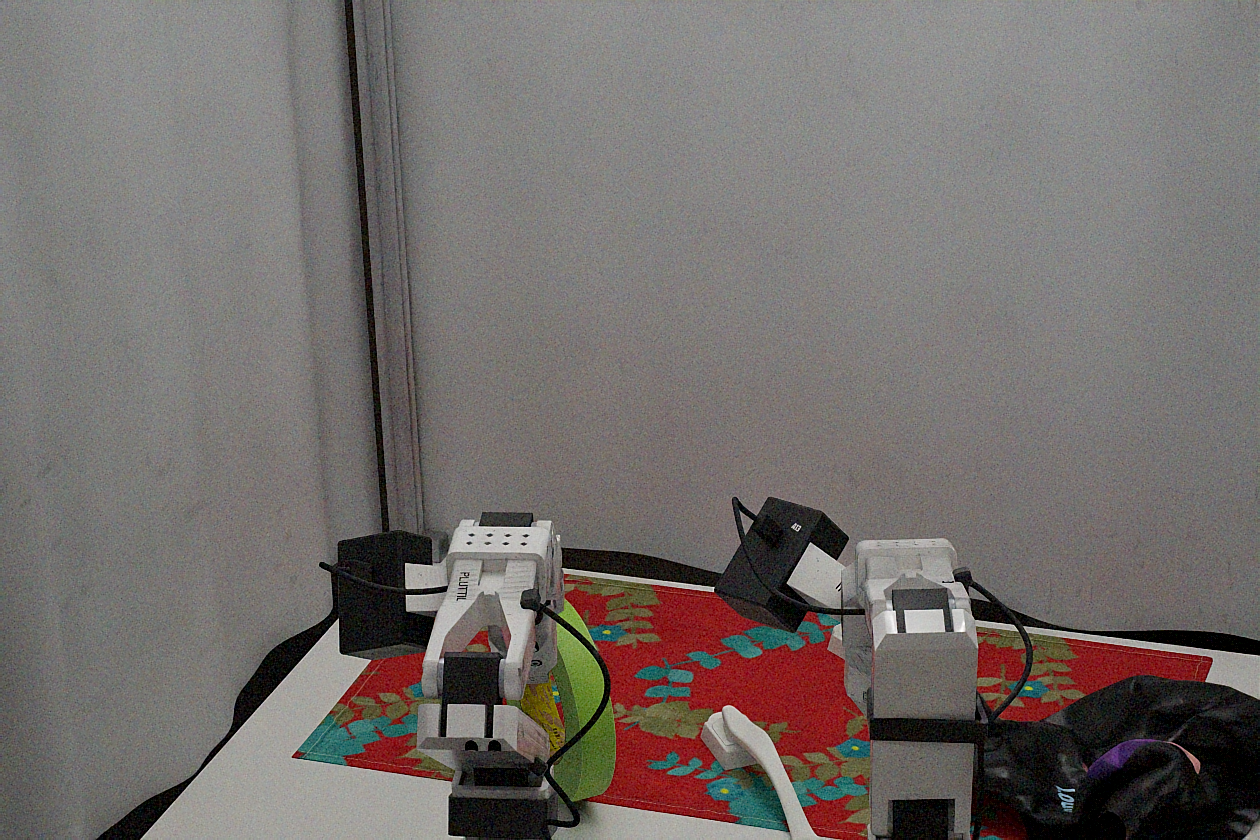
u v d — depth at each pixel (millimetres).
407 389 2344
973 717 1654
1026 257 2185
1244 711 2011
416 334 2351
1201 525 2219
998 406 2240
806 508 1854
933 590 1663
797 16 2167
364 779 2105
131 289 1971
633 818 2049
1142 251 2140
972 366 2236
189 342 2068
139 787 2081
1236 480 2200
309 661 2256
